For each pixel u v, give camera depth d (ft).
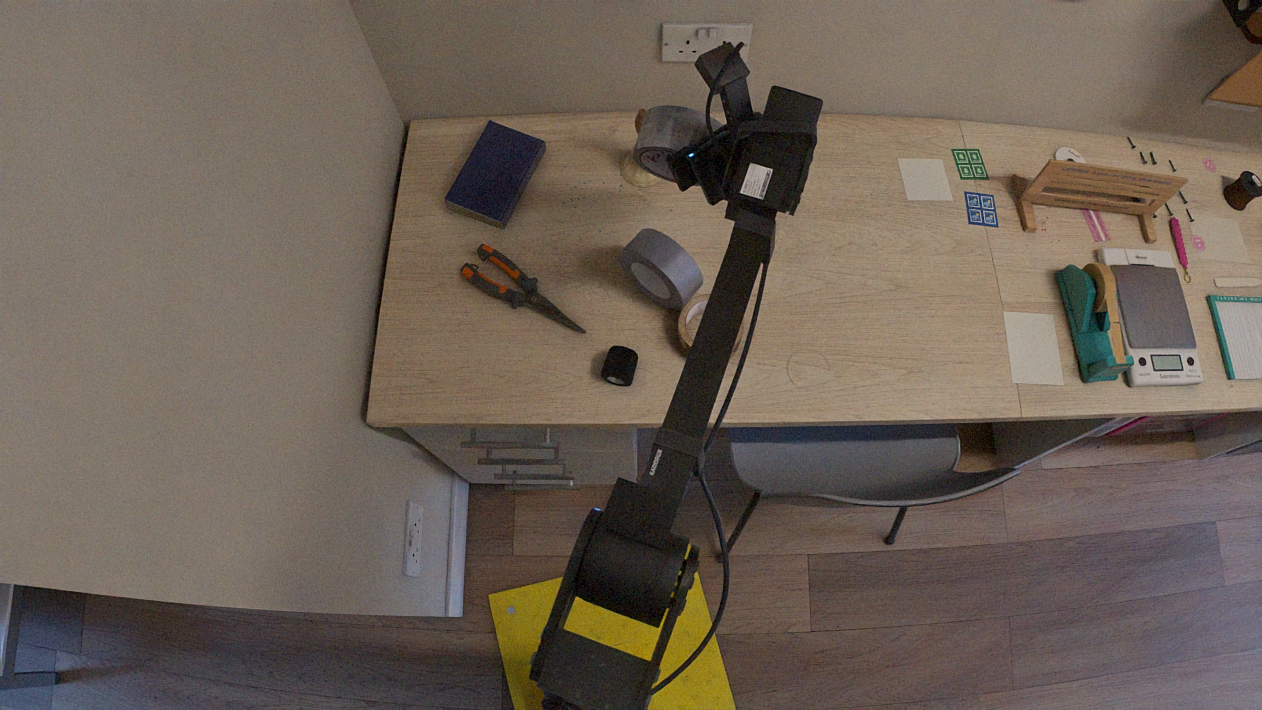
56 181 1.519
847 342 3.730
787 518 5.795
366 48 3.683
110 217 1.758
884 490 4.245
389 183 4.171
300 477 3.013
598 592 1.570
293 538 2.913
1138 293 3.666
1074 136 4.189
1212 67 3.466
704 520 5.813
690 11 3.527
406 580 4.401
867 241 3.936
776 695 5.308
